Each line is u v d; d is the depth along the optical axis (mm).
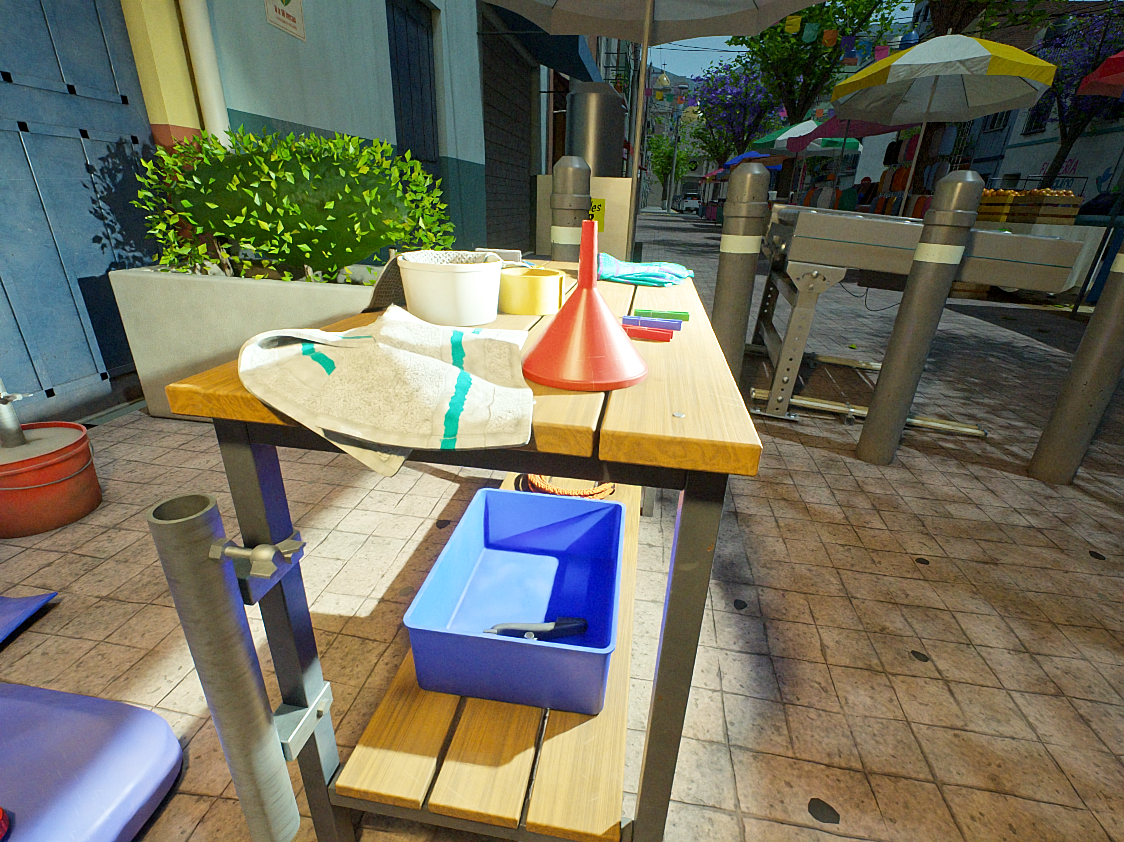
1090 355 1614
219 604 410
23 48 1606
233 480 448
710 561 408
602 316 436
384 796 585
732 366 1761
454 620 822
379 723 661
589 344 427
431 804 578
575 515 956
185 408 400
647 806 532
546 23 3909
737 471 348
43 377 1740
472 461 405
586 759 629
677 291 920
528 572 934
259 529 465
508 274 679
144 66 1947
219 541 398
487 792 590
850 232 1880
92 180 1834
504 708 688
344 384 364
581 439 360
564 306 445
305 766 594
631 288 933
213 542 395
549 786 599
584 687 659
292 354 438
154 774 707
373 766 611
